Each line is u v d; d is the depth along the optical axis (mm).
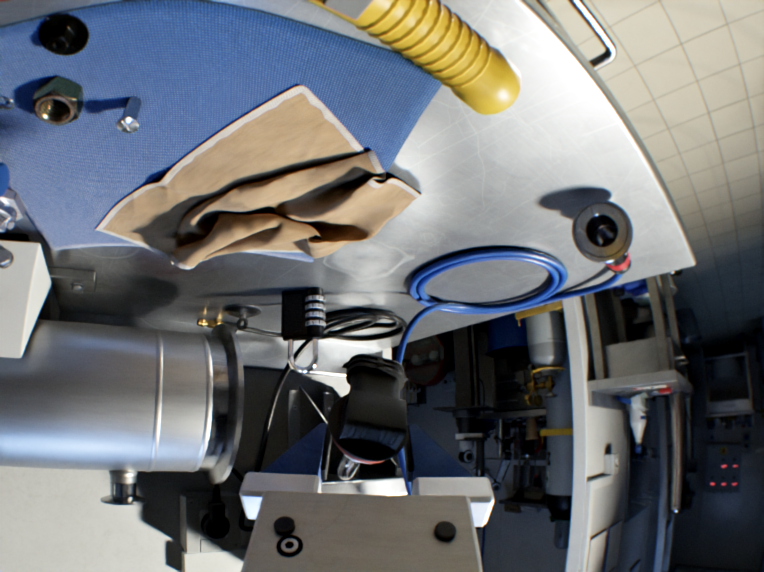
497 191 228
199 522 539
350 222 287
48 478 493
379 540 100
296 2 106
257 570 97
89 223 279
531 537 2507
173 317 555
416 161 211
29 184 213
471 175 216
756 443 2453
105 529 523
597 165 173
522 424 2175
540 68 118
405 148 200
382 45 127
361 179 229
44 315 389
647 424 1704
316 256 314
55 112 146
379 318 550
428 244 321
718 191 851
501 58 106
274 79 151
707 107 528
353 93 158
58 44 106
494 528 2833
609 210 205
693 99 536
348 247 339
